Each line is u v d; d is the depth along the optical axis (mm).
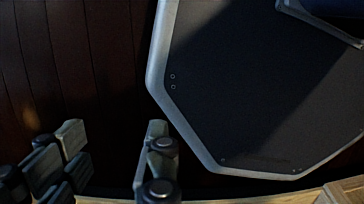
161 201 62
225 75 265
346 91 268
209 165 337
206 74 265
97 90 558
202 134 306
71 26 479
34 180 77
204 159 332
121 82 545
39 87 556
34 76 541
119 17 471
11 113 602
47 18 469
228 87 272
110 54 512
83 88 555
